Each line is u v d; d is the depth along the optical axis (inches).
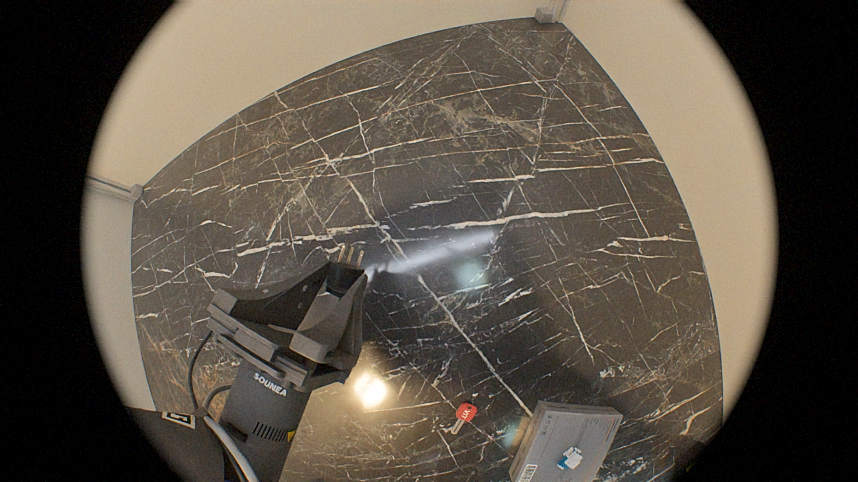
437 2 12.67
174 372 12.02
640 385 9.77
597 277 11.21
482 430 10.29
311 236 12.86
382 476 10.06
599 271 11.25
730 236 8.21
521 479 8.50
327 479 10.13
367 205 12.90
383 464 10.23
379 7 12.03
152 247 14.20
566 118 12.97
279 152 14.17
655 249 11.09
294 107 14.81
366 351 11.52
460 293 11.70
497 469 9.71
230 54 10.73
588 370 10.36
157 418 2.49
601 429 8.61
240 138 14.88
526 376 10.66
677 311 10.27
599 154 12.39
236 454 3.00
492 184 12.55
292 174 13.73
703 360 9.34
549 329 10.99
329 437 10.71
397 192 12.89
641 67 10.42
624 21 9.55
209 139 15.39
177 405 11.49
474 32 14.89
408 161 13.17
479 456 9.98
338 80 14.89
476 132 13.19
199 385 11.72
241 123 15.20
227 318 4.47
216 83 12.08
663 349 9.98
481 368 10.94
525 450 9.17
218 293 4.73
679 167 10.84
